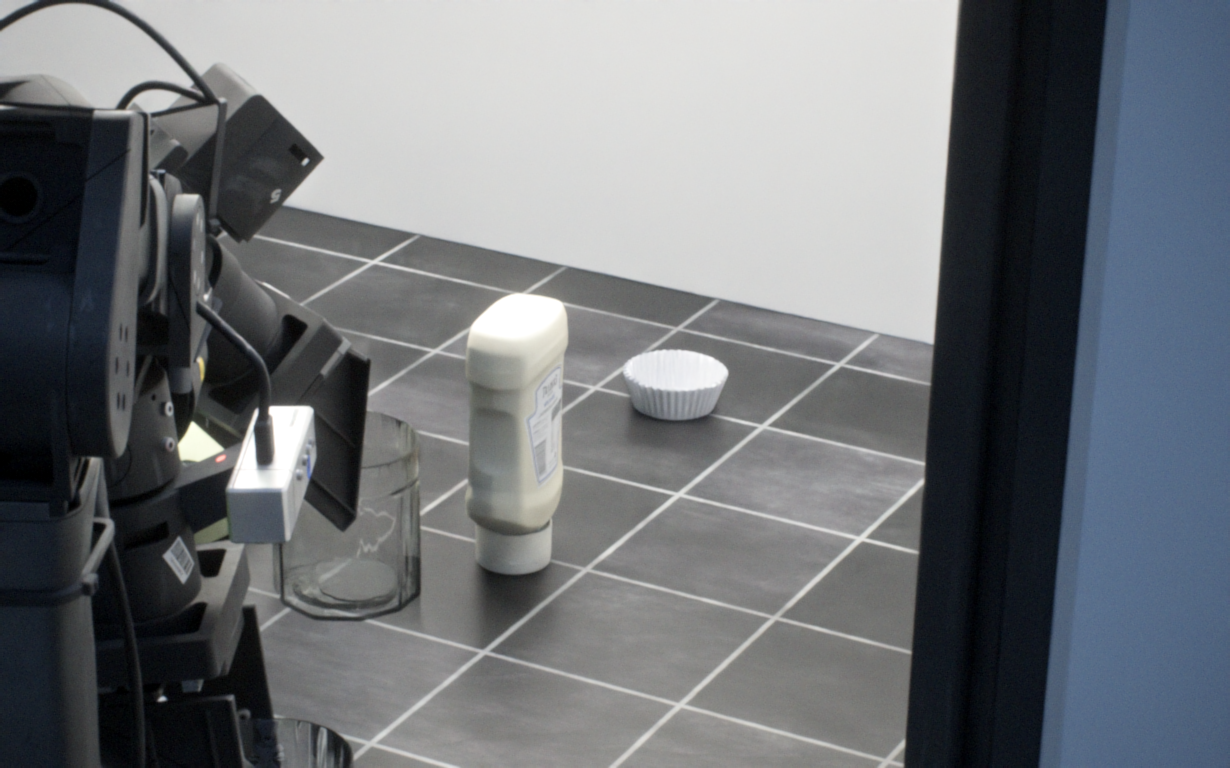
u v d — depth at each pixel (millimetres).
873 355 2188
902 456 2044
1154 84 889
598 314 2240
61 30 2451
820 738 1722
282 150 1678
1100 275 885
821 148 2196
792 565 1903
